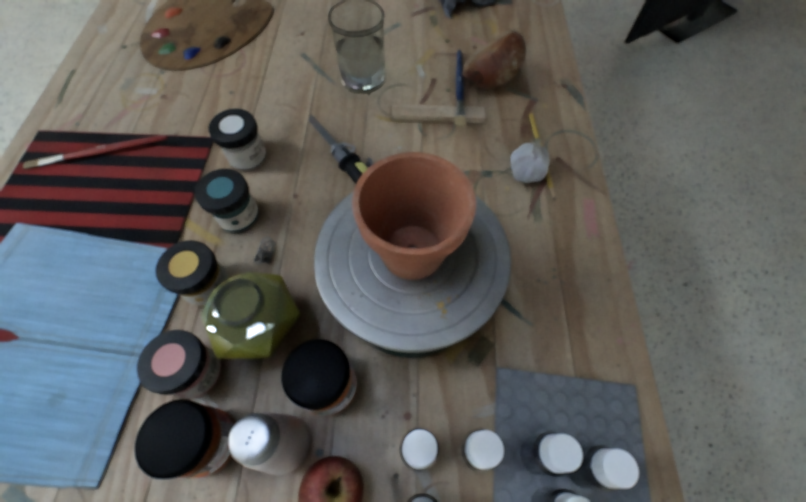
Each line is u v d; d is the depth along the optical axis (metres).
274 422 0.361
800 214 1.480
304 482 0.374
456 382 0.469
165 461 0.360
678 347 1.251
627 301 0.516
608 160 1.594
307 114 0.665
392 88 0.694
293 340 0.491
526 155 0.571
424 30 0.767
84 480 0.419
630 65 1.852
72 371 0.467
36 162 0.604
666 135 1.655
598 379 0.471
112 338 0.484
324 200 0.586
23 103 1.726
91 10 2.027
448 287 0.403
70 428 0.439
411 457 0.357
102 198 0.582
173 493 0.417
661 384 1.200
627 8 2.051
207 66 0.718
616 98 1.753
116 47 0.741
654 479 0.424
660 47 1.912
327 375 0.395
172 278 0.455
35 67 1.831
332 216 0.442
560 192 0.594
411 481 0.423
